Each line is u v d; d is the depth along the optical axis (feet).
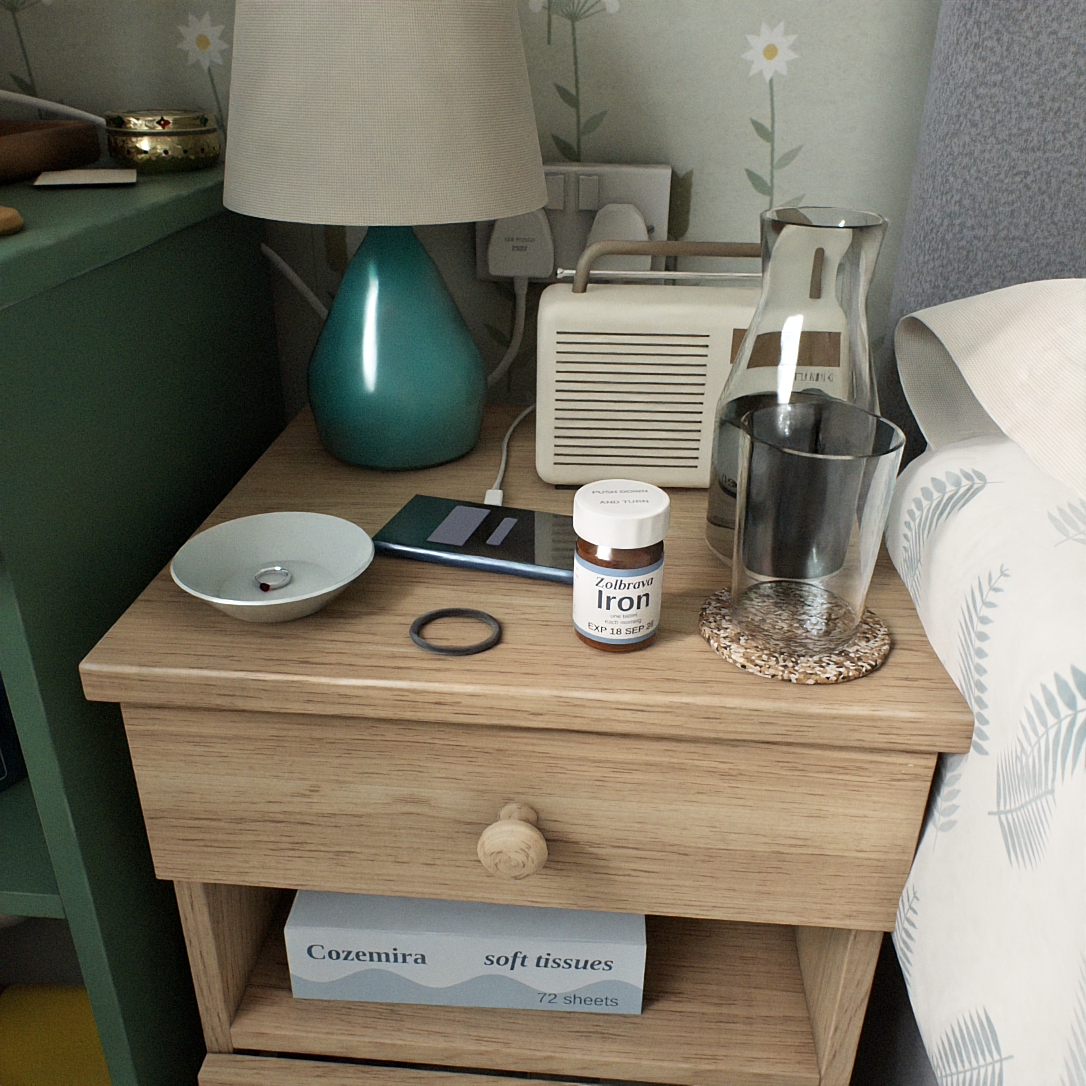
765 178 2.516
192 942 1.984
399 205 1.868
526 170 2.022
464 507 2.039
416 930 2.072
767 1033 2.100
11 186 2.087
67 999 2.633
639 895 1.748
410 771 1.665
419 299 2.176
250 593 1.746
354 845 1.748
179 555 1.734
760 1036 2.094
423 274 2.187
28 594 1.609
